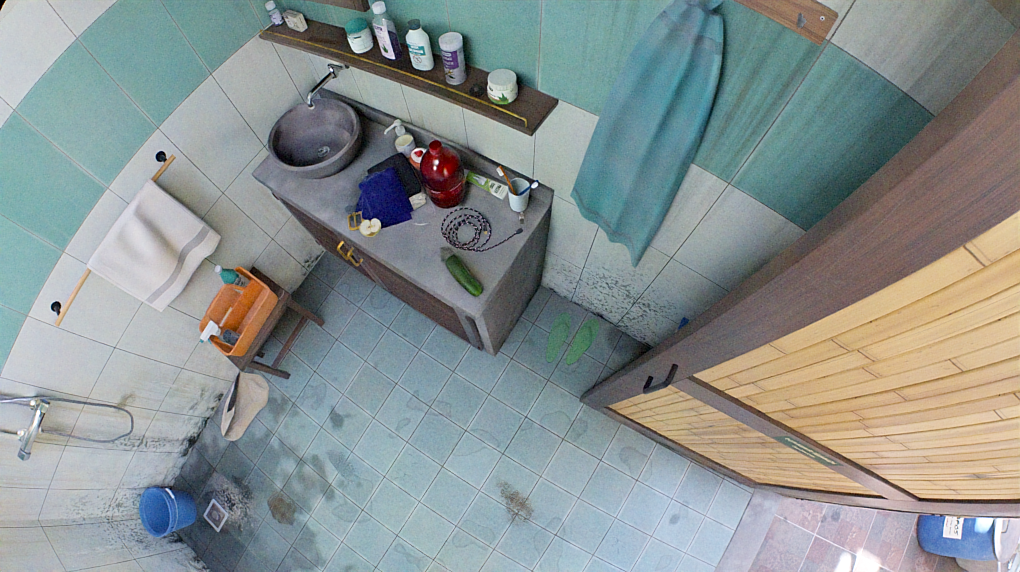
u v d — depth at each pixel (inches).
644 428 61.84
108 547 40.86
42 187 25.02
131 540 46.98
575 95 33.42
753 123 25.31
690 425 46.62
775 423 29.72
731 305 19.06
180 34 32.15
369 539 62.00
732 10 19.25
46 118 22.37
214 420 68.74
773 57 20.18
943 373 12.90
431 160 42.86
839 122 20.59
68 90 23.36
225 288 52.90
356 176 52.88
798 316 16.25
